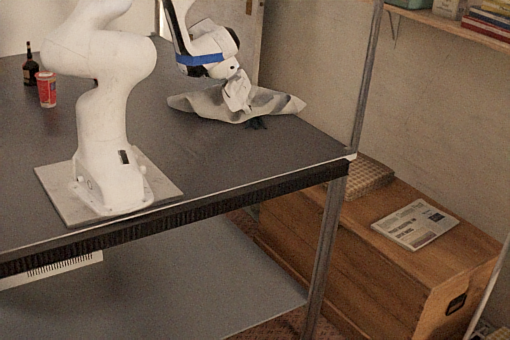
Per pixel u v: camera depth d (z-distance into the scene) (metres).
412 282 1.685
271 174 1.439
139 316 1.782
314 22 2.504
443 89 1.998
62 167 1.363
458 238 1.860
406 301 1.756
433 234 1.852
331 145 1.611
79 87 1.869
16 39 2.116
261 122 1.691
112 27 2.337
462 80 1.915
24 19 2.095
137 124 1.641
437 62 1.989
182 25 1.414
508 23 1.478
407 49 2.093
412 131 2.179
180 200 1.301
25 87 1.844
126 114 1.698
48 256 1.113
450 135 2.024
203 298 1.885
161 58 2.185
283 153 1.545
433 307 1.739
